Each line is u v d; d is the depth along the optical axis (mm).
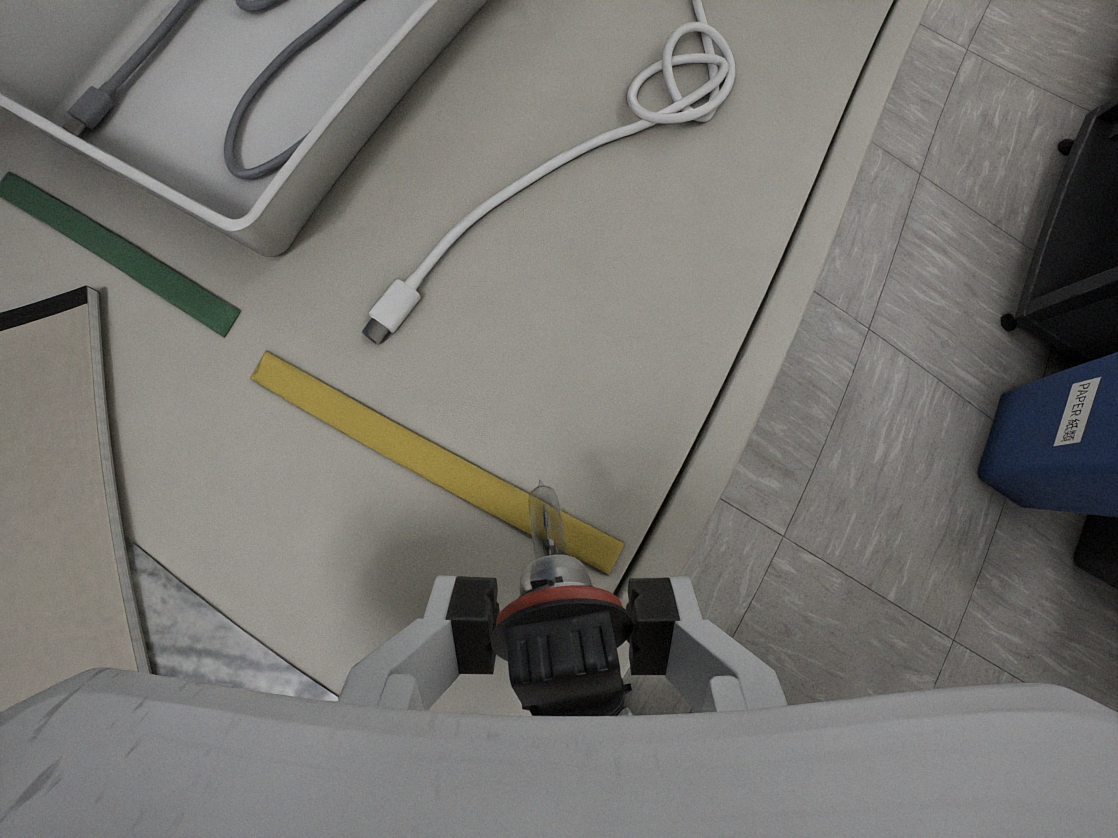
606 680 103
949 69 1070
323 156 179
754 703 86
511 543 181
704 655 101
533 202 201
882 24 237
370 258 195
